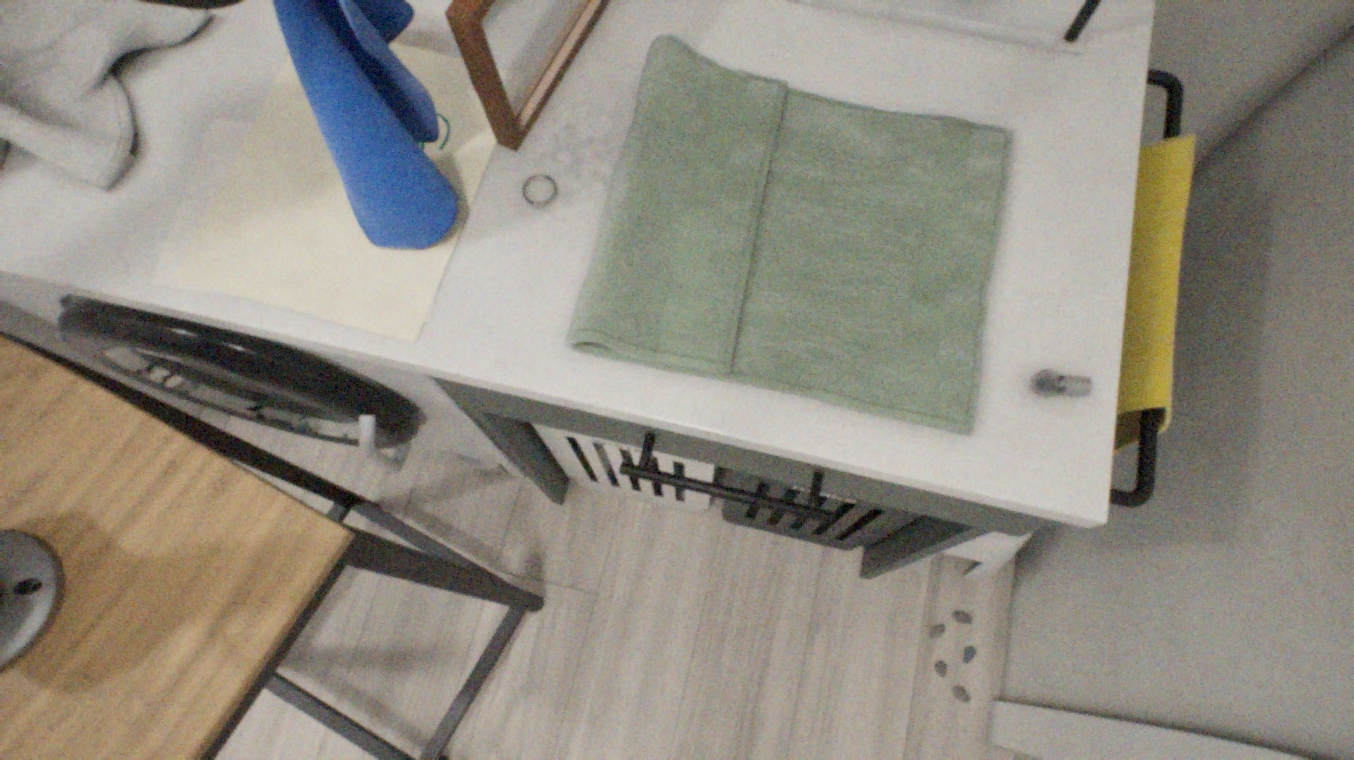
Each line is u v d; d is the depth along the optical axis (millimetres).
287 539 622
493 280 707
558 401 690
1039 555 1411
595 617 1486
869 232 715
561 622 1483
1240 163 1068
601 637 1475
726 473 1568
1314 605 774
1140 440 724
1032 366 682
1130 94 765
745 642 1473
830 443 662
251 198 729
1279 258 940
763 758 1414
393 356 685
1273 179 990
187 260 711
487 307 699
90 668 595
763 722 1432
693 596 1497
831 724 1431
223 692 589
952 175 725
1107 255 714
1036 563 1416
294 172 737
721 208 710
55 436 647
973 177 723
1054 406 672
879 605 1493
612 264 667
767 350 675
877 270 702
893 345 676
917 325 684
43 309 1111
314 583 615
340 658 1465
